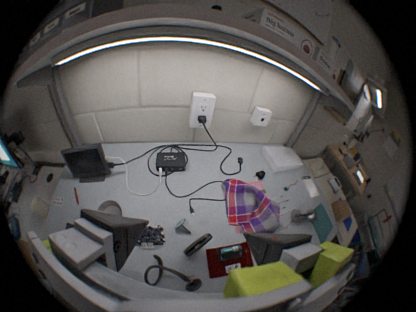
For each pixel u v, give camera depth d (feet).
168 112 1.386
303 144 2.345
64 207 0.687
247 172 1.523
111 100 1.094
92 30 0.209
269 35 0.378
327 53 0.844
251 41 0.545
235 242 0.907
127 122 1.349
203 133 1.699
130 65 0.899
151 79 1.067
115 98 1.095
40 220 0.524
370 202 2.154
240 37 0.523
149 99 1.219
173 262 0.717
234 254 0.807
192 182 1.308
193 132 1.674
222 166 1.532
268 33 0.370
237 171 1.511
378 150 2.020
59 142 1.167
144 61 0.913
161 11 0.263
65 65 0.552
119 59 0.815
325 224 1.002
